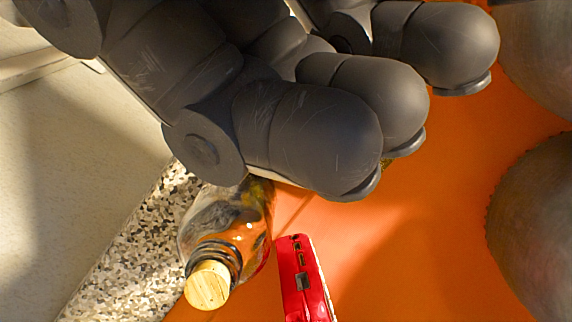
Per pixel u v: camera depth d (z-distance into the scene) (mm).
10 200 356
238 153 86
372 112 82
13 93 491
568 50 177
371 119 80
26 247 328
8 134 425
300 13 120
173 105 86
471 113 247
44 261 327
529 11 189
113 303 276
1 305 281
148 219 259
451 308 290
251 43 104
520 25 196
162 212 258
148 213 258
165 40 83
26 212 356
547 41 183
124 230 262
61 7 82
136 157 546
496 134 252
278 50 104
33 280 308
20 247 324
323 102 79
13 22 319
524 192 232
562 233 207
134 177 503
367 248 271
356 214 263
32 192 379
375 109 93
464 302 289
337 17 113
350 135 77
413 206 264
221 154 89
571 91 186
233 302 278
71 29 85
